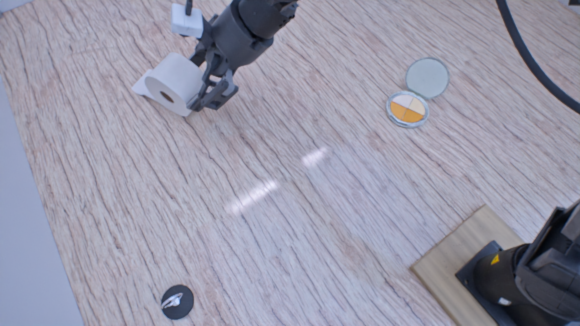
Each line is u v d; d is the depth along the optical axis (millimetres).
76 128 525
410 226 454
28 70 585
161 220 454
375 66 599
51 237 434
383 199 473
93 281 414
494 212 452
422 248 440
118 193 472
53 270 394
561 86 583
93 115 538
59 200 466
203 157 503
